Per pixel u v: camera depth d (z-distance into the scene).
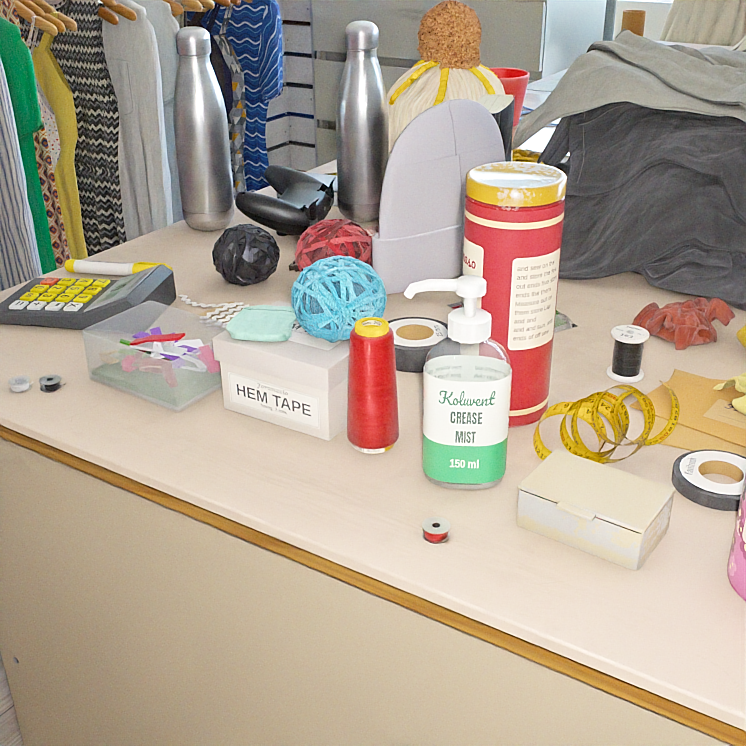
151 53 2.084
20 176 1.871
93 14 2.031
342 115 1.289
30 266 1.950
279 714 0.871
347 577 0.720
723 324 0.989
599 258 1.136
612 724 0.653
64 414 0.876
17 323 1.045
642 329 0.917
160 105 2.136
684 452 0.806
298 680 0.834
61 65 2.149
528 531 0.712
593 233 1.168
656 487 0.697
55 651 1.067
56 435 0.843
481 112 1.110
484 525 0.719
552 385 0.915
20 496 0.974
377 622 0.746
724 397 0.883
